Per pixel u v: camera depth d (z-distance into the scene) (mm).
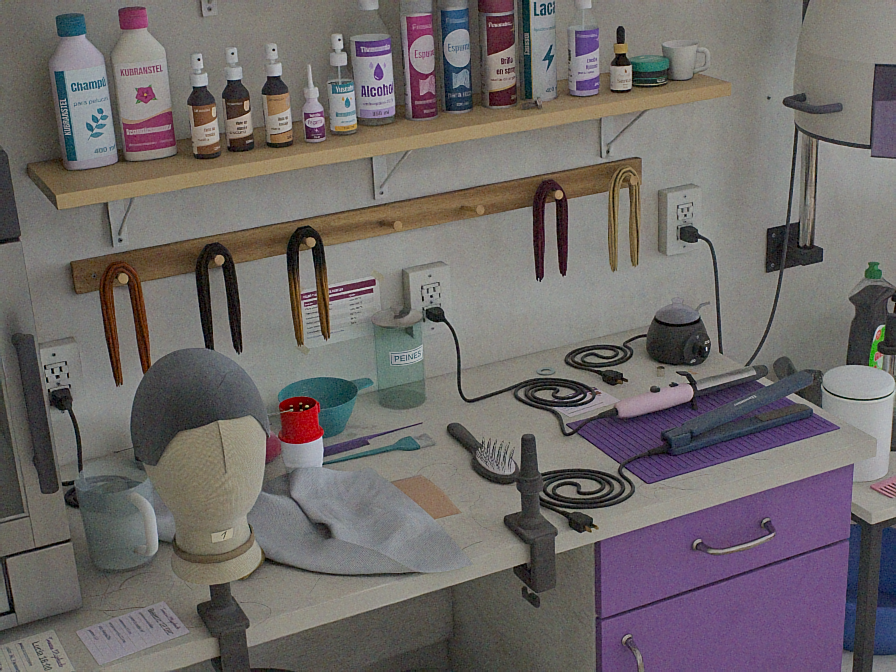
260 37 2225
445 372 2569
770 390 2277
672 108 2604
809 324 2918
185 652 1817
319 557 1962
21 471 1787
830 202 2840
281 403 2150
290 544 2026
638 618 2189
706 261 2750
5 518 1797
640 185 2627
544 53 2305
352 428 2373
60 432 2286
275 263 2357
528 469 1983
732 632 2289
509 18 2256
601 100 2320
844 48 2298
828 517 2302
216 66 2209
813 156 2690
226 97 2097
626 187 2593
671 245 2661
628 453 2232
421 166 2418
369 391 2512
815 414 2330
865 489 2468
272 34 2232
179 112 2207
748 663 2328
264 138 2196
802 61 2398
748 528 2231
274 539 2037
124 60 2047
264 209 2318
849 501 2312
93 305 2243
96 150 2071
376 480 2195
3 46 2063
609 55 2511
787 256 2790
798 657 2376
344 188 2369
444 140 2193
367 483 2187
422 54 2213
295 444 2135
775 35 2654
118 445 2336
